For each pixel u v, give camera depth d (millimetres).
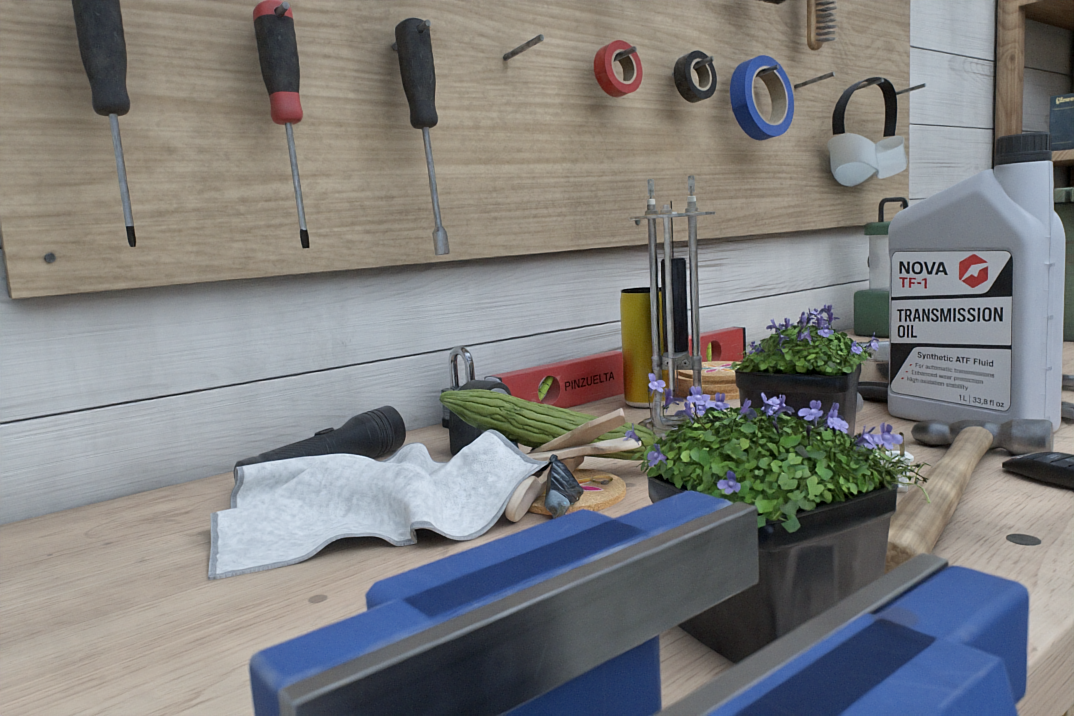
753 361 656
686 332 797
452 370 864
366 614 181
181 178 692
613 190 1009
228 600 479
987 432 658
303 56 750
